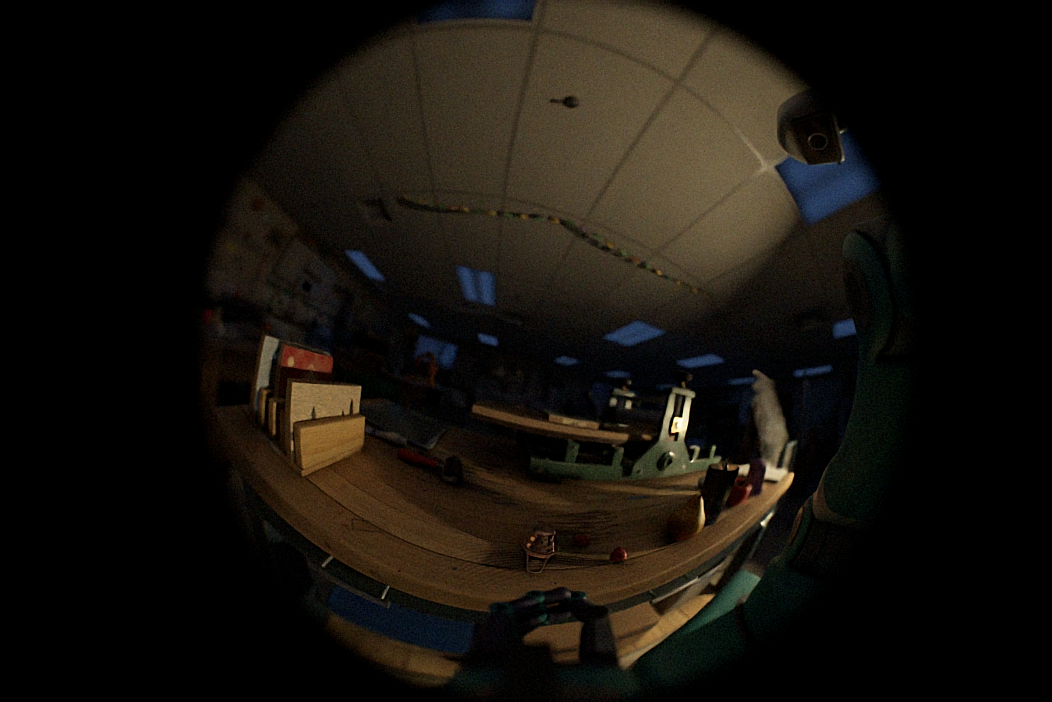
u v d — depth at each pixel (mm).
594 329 3585
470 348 7797
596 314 2984
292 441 81
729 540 162
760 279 1109
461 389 6892
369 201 1032
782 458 430
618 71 221
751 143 262
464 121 531
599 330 3575
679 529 197
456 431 738
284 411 85
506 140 716
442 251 2028
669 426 586
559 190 1111
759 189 462
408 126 445
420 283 3017
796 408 2428
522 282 2532
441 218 1462
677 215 1016
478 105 437
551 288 2538
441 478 328
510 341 5930
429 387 2398
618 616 189
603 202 1138
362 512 111
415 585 63
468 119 522
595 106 443
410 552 100
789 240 583
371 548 71
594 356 5460
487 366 7756
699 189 732
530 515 295
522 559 162
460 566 115
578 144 716
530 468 488
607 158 776
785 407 2764
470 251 1997
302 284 1297
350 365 1692
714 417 5359
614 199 1085
